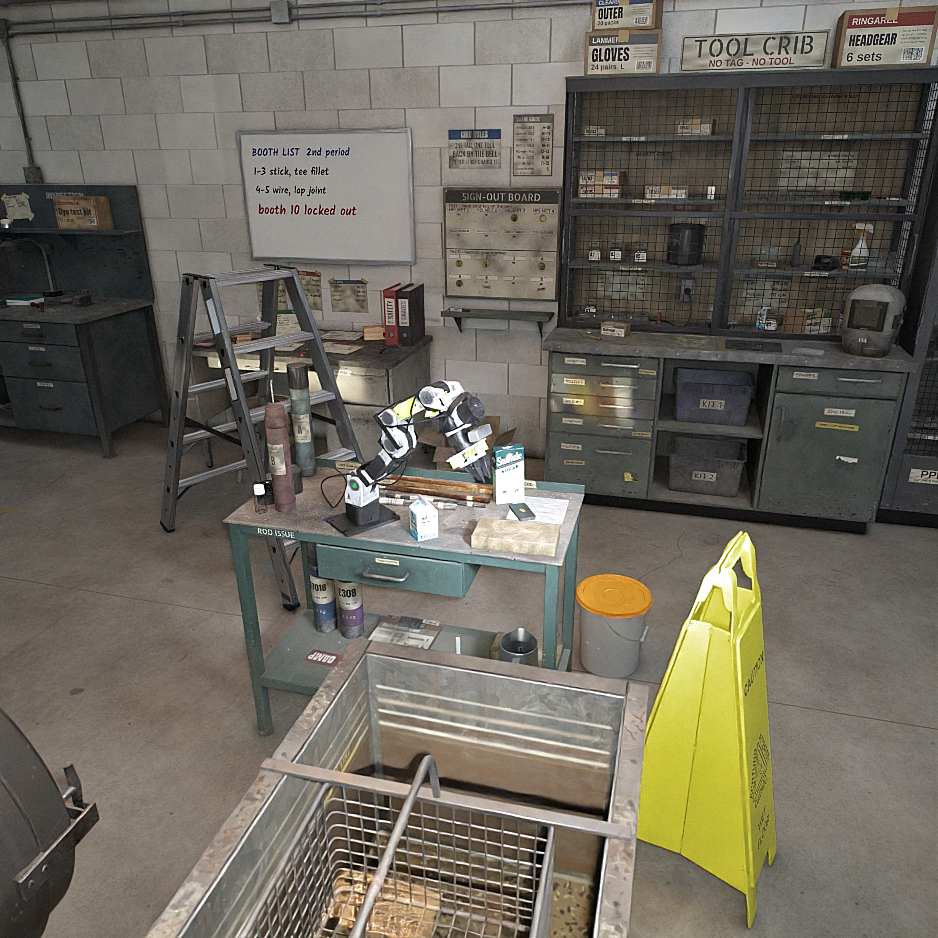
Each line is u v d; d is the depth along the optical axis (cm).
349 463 251.8
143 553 362.7
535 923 74.5
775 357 348.0
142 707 261.1
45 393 471.1
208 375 451.0
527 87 396.2
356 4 401.5
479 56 396.7
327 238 455.0
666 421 388.7
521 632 231.3
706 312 381.2
